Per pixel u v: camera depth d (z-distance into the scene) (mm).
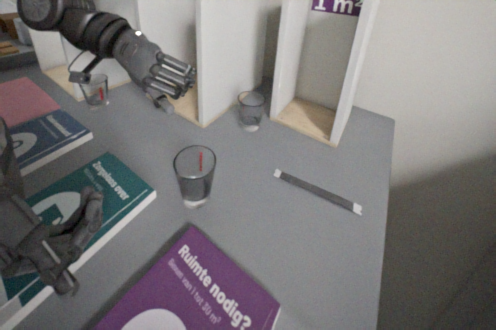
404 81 432
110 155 330
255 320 181
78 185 284
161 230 252
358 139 398
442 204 453
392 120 452
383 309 609
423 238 494
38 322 184
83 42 303
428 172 452
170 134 394
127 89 529
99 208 206
